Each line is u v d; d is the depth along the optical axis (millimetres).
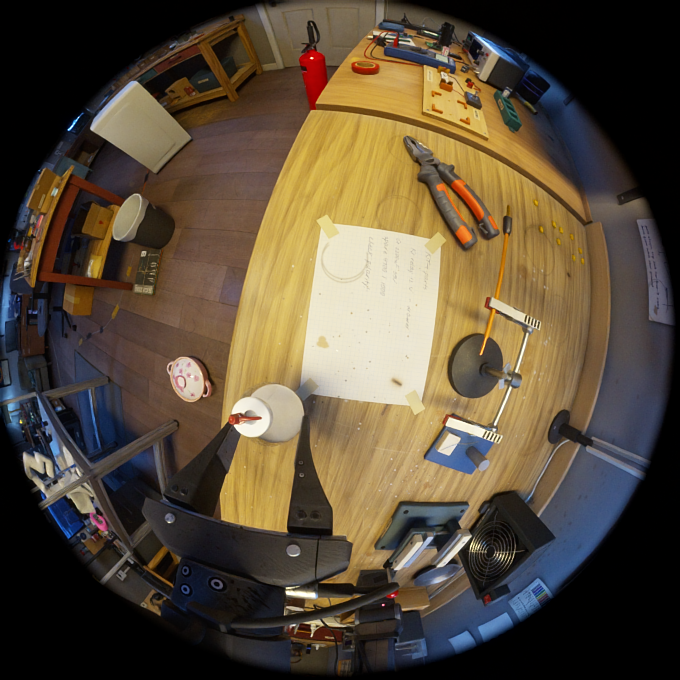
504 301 256
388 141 251
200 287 1096
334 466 280
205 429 1141
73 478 317
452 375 254
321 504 88
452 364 253
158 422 1165
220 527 67
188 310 1107
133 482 1108
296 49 712
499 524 222
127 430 1198
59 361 1266
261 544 63
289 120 1012
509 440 265
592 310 234
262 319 274
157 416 1162
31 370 832
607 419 158
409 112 243
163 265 1103
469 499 274
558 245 242
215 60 476
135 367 1153
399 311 264
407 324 264
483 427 181
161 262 1103
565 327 250
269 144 1030
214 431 1138
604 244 178
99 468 467
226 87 815
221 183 1058
